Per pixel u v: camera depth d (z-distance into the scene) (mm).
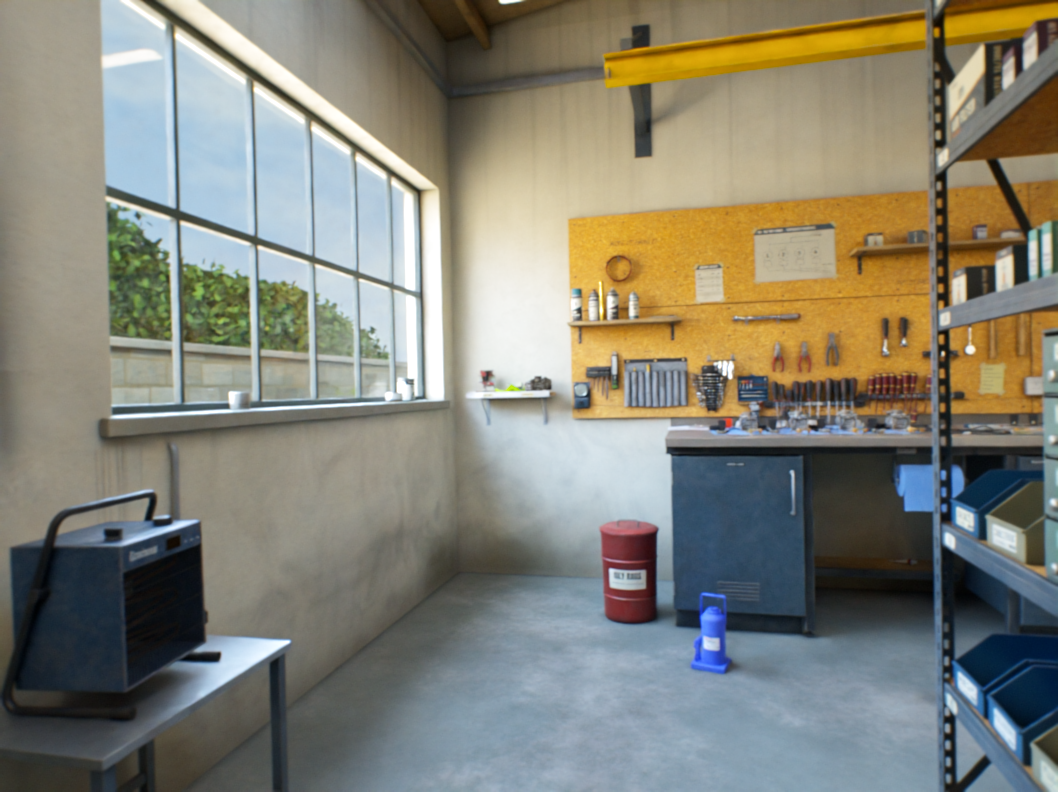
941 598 1500
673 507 3155
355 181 3326
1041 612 2817
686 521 3143
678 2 3939
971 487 1466
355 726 2324
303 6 2675
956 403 3603
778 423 3716
